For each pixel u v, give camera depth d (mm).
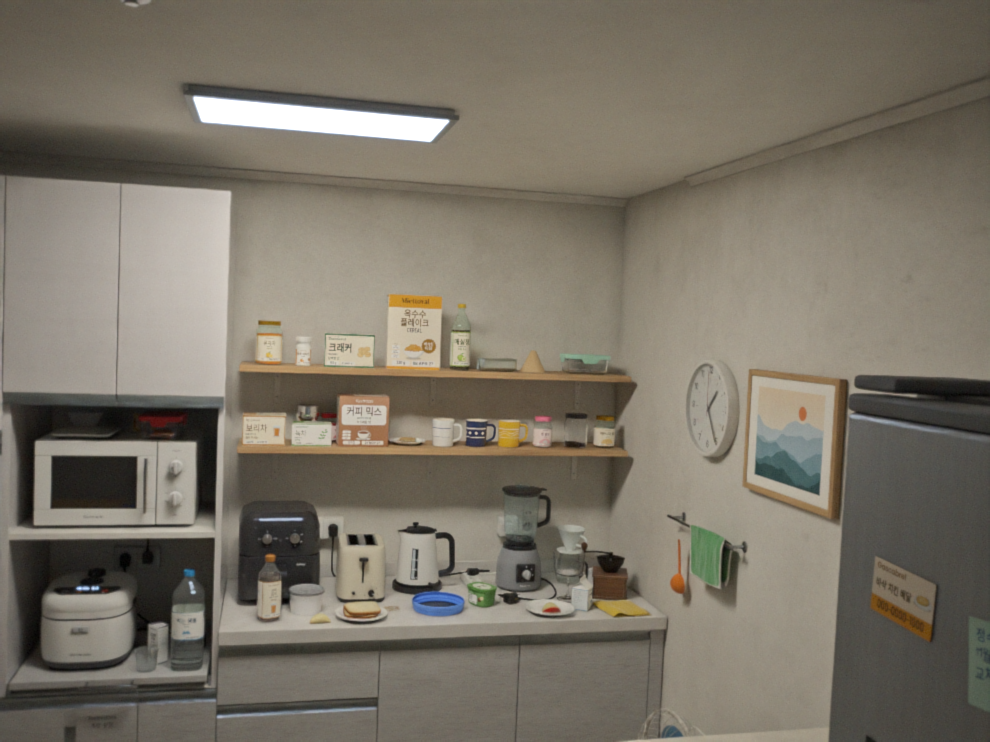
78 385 2739
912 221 2037
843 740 993
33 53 1920
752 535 2667
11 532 2755
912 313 2029
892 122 2101
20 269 2684
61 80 2141
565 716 3153
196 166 3298
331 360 3281
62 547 3282
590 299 3695
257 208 3383
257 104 2197
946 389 948
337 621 2999
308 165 3201
